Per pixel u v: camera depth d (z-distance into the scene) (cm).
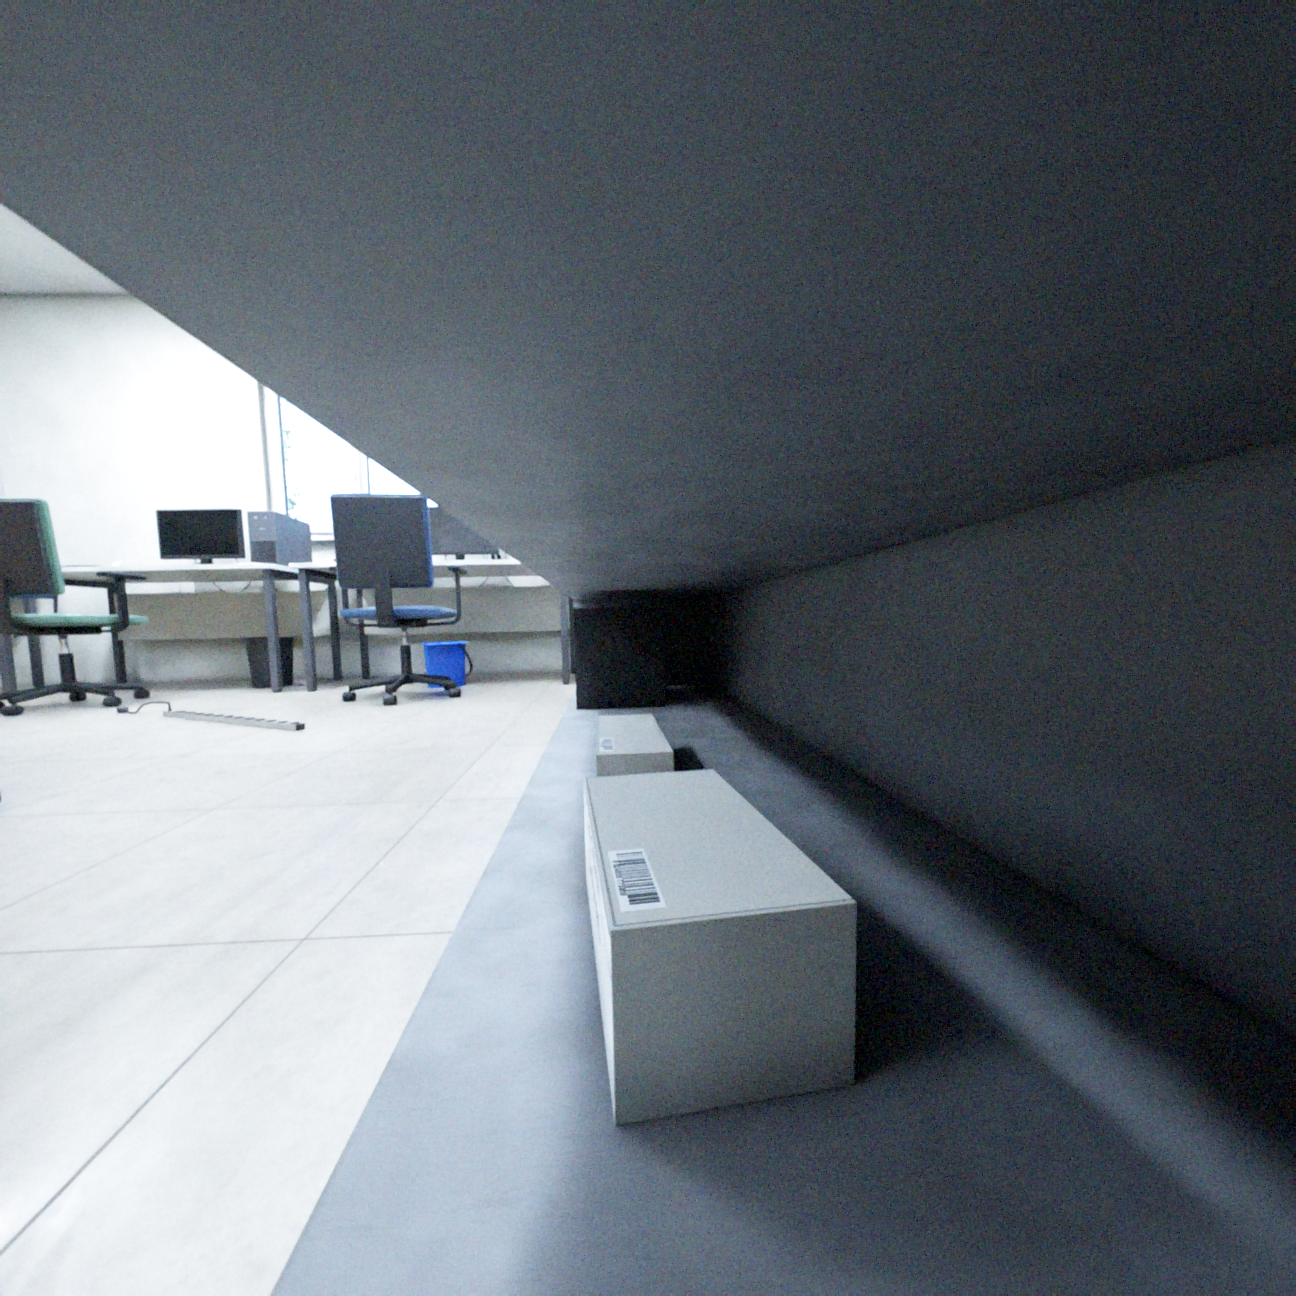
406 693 272.3
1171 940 37.5
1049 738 47.6
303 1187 31.8
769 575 114.8
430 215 12.5
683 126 10.4
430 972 51.4
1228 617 33.6
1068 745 45.6
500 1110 27.4
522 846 60.2
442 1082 29.2
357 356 18.9
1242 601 32.8
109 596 341.6
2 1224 30.2
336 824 91.1
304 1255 21.2
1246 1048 30.2
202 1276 27.5
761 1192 23.2
